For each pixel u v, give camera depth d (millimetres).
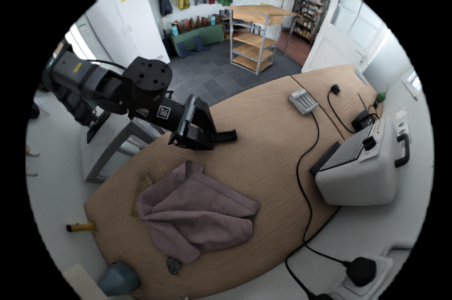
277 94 385
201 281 235
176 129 214
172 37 1343
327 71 454
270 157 327
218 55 1739
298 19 1728
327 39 779
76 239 137
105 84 127
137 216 256
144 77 118
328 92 403
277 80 405
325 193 252
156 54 1425
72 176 261
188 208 269
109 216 275
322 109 382
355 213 202
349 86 436
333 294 51
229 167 321
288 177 312
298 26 2025
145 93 128
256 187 307
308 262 190
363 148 154
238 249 265
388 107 342
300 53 1868
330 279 100
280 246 264
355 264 62
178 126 207
